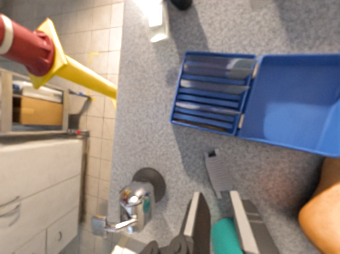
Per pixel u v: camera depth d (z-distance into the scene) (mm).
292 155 102
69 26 1152
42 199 772
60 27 1184
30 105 735
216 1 113
